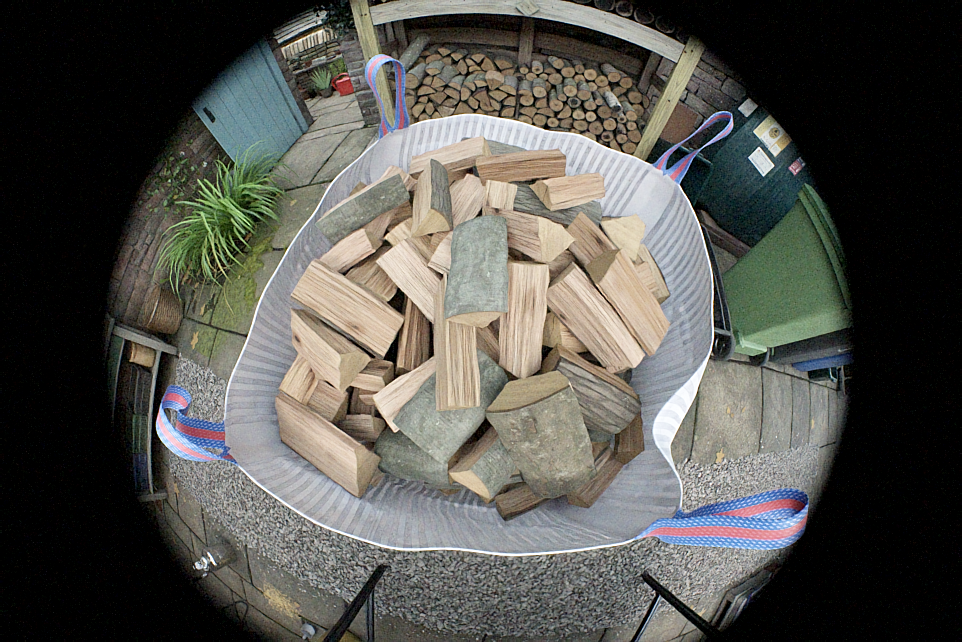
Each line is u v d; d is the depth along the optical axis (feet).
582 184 1.697
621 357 1.399
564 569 3.044
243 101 2.871
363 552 3.135
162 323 3.453
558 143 1.817
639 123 3.507
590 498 1.774
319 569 2.944
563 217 1.827
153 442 3.179
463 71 3.605
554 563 3.118
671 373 1.895
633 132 3.681
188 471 3.168
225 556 2.405
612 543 1.013
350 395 2.103
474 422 1.511
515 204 1.855
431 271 1.655
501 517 1.866
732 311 3.513
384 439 1.735
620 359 1.421
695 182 3.650
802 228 1.438
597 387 1.449
